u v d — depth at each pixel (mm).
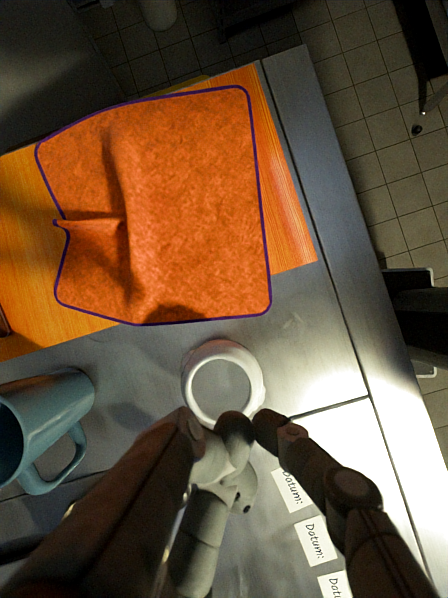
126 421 249
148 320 241
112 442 250
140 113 244
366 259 236
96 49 826
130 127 244
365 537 53
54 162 248
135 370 249
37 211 252
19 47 631
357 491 65
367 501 62
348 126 1117
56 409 192
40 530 254
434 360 668
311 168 239
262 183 239
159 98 243
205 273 240
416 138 1100
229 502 81
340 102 1119
